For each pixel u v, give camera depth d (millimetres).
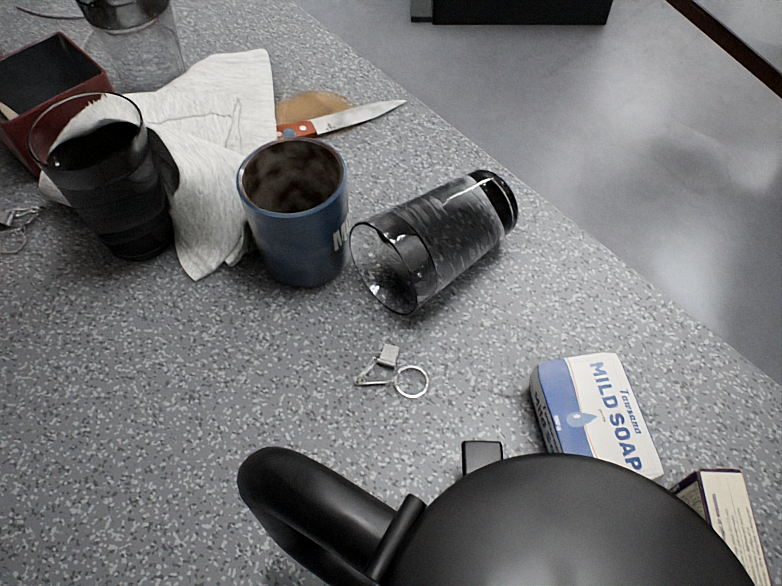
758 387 455
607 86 2015
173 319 492
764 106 1956
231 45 686
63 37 582
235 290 506
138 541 400
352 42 2155
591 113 1944
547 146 1865
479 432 438
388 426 441
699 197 1748
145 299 502
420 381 460
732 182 1778
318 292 505
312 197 519
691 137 1881
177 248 522
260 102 616
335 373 465
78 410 450
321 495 211
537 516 192
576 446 398
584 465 204
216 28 704
